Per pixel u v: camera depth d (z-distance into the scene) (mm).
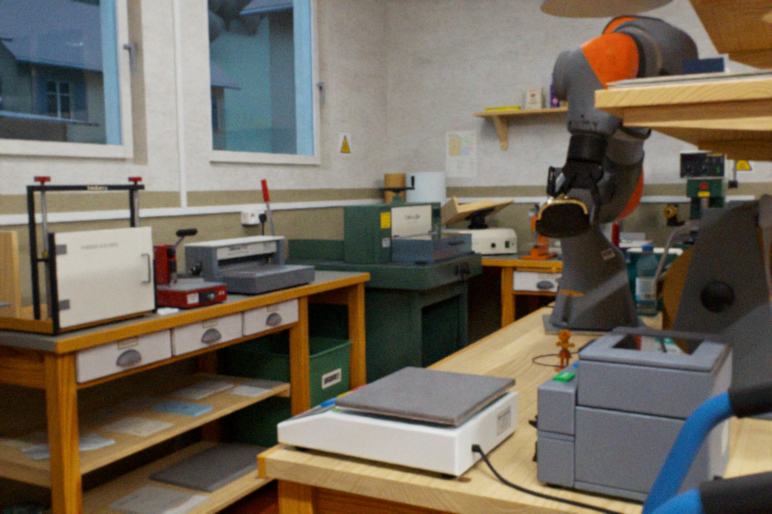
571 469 984
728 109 831
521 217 4909
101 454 2459
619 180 2034
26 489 2828
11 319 2292
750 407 736
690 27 4363
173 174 3458
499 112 4688
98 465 2396
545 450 999
